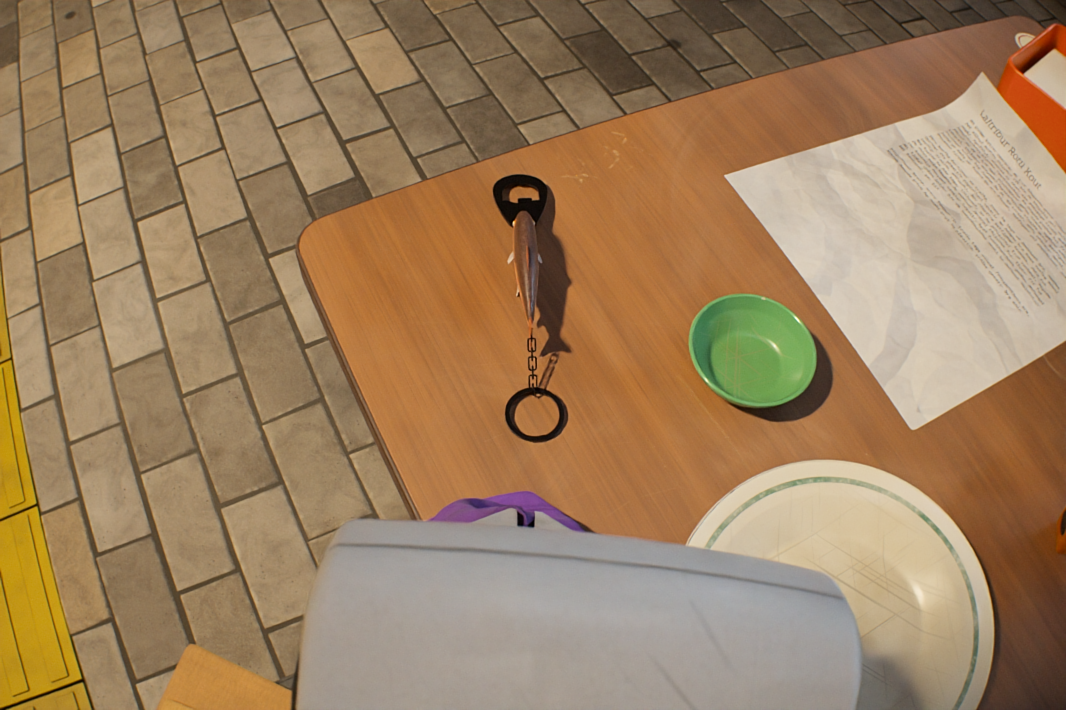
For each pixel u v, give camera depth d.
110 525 1.212
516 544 0.098
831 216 0.576
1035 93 0.574
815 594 0.097
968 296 0.545
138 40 1.832
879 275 0.550
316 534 1.227
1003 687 0.404
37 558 1.171
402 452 0.473
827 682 0.090
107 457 1.272
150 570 1.177
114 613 1.139
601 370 0.505
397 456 0.471
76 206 1.552
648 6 1.923
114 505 1.230
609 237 0.558
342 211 0.563
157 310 1.426
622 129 0.613
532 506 0.457
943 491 0.468
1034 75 0.611
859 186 0.594
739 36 1.877
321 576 0.092
